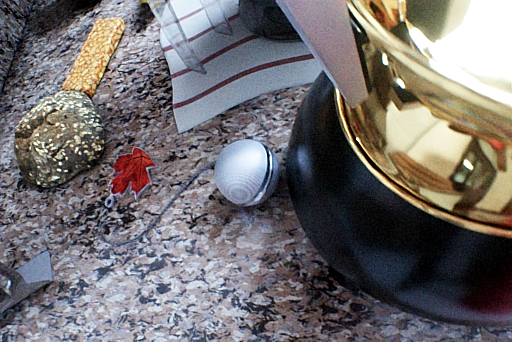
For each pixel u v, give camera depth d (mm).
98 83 332
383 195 108
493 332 155
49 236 273
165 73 308
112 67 340
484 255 97
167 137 274
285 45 272
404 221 106
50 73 374
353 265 143
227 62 286
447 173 85
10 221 296
